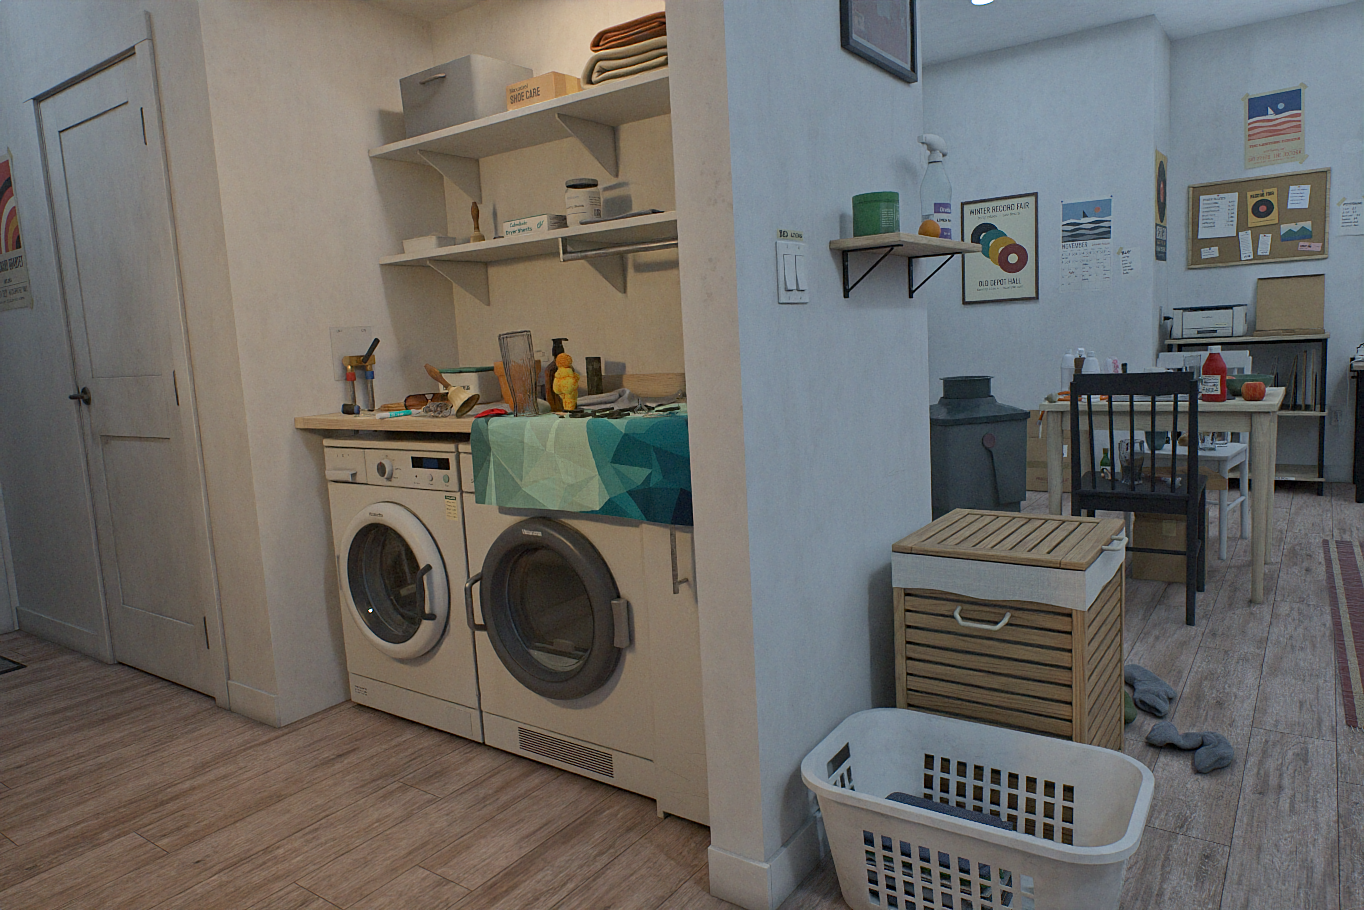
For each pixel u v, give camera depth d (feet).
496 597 7.478
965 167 18.922
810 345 5.859
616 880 5.985
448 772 7.646
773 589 5.544
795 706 5.818
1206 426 10.870
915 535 6.597
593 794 7.137
